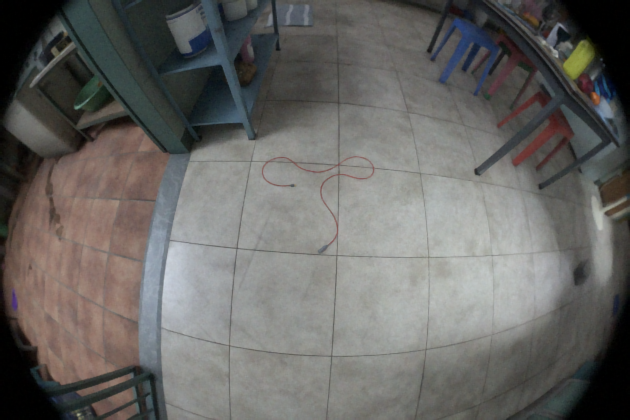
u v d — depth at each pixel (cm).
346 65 122.3
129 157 99.4
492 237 88.2
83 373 55.6
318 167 97.2
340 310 78.6
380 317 77.7
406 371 70.0
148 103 62.6
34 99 44.0
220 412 62.1
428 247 86.7
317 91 113.0
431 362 70.8
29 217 83.8
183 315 75.5
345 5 162.7
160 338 71.1
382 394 66.9
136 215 88.4
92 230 84.7
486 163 89.0
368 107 110.0
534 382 58.5
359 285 81.7
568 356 58.7
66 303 68.8
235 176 95.3
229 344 73.1
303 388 68.2
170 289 78.6
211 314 76.5
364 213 90.9
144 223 87.3
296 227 88.6
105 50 34.6
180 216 88.9
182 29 47.8
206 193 92.6
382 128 105.5
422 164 99.4
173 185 93.1
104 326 69.0
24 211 85.2
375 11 160.5
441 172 98.5
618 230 90.5
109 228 85.7
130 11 33.6
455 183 96.8
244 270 82.7
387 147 101.7
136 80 51.3
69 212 87.4
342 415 63.9
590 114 29.7
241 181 94.6
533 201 95.7
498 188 97.2
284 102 109.8
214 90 95.5
